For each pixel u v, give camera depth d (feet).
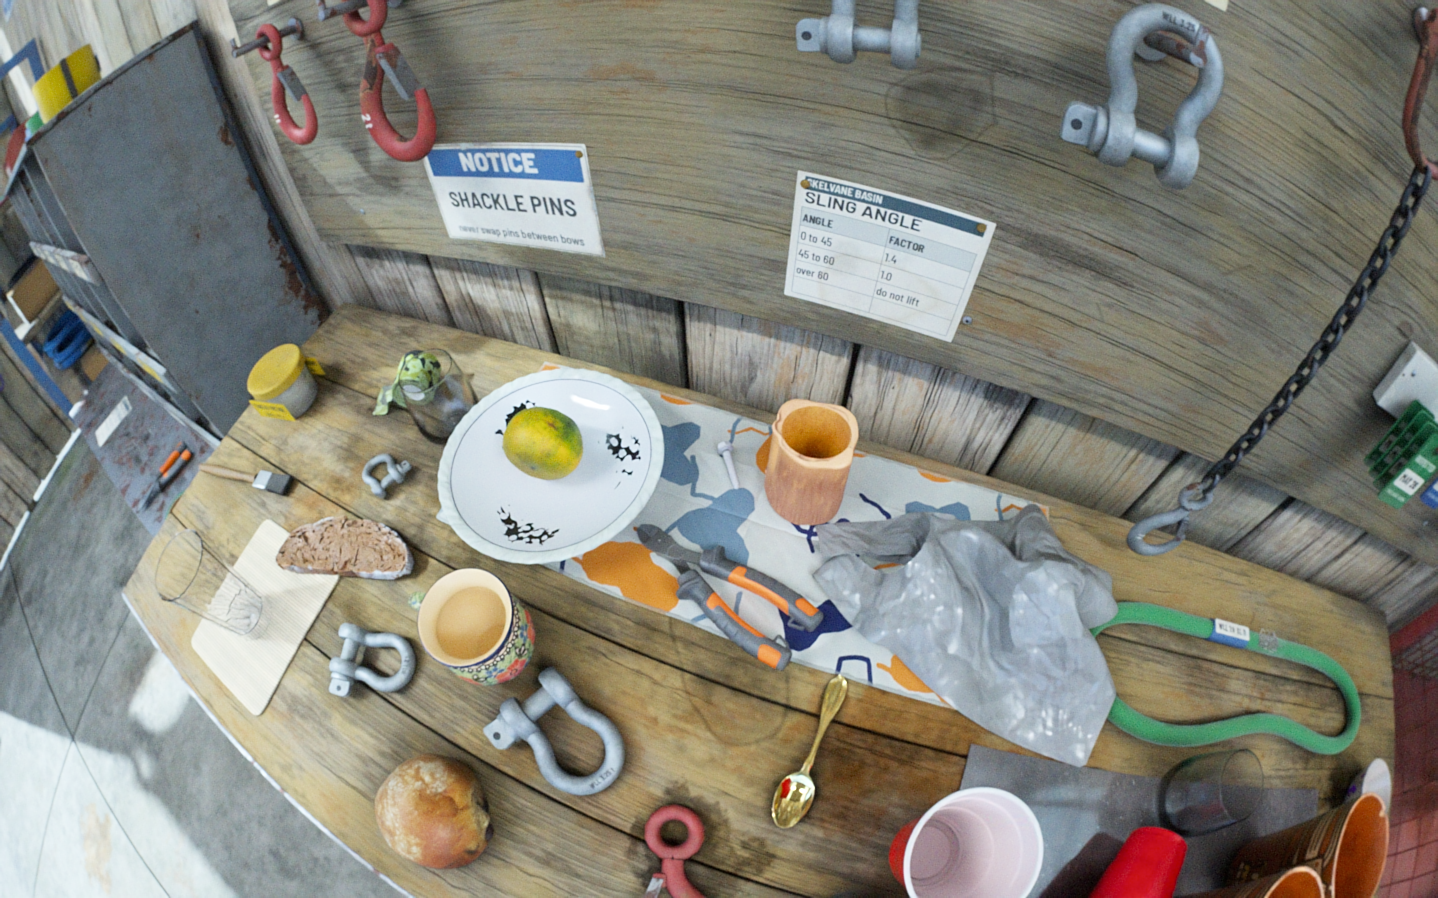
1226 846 0.948
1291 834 0.708
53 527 4.963
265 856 3.041
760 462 1.926
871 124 1.091
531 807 1.271
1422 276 0.509
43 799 2.397
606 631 1.585
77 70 0.976
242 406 2.423
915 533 1.695
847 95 1.057
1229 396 1.134
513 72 1.263
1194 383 1.173
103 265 1.380
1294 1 0.383
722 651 1.544
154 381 2.843
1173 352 1.147
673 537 1.764
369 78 1.208
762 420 2.042
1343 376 0.855
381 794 1.121
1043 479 1.862
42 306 2.935
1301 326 0.866
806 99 1.100
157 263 1.673
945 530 1.627
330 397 2.195
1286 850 0.675
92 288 1.731
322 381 2.261
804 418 1.701
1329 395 0.919
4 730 2.670
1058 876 1.052
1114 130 0.719
